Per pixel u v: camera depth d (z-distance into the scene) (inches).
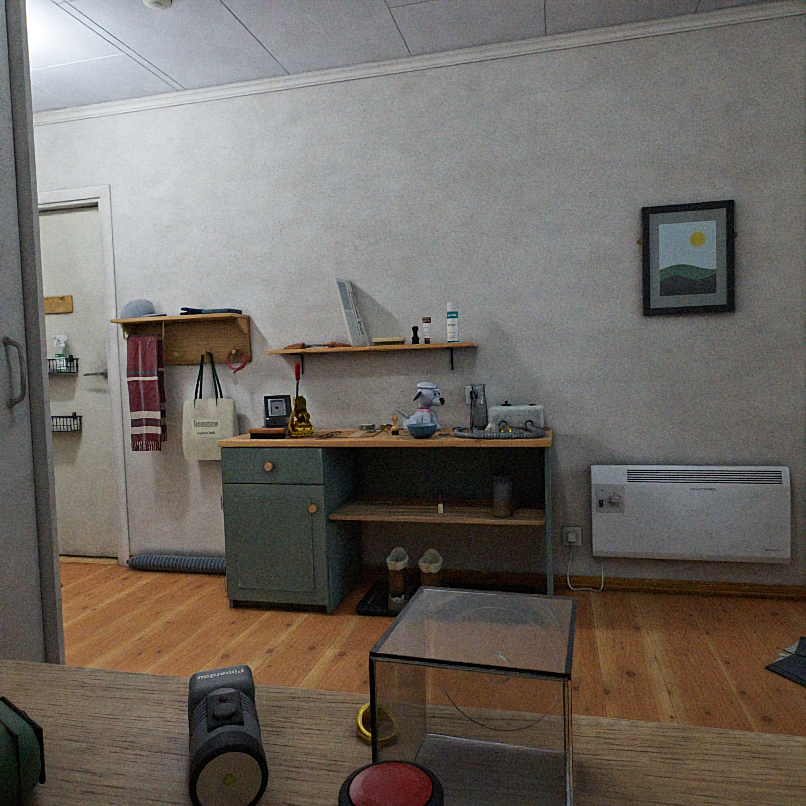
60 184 135.27
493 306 115.03
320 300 122.83
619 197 108.92
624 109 107.95
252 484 106.87
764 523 103.42
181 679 15.37
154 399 126.42
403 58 115.22
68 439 141.38
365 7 98.83
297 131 122.03
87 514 141.29
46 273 140.32
